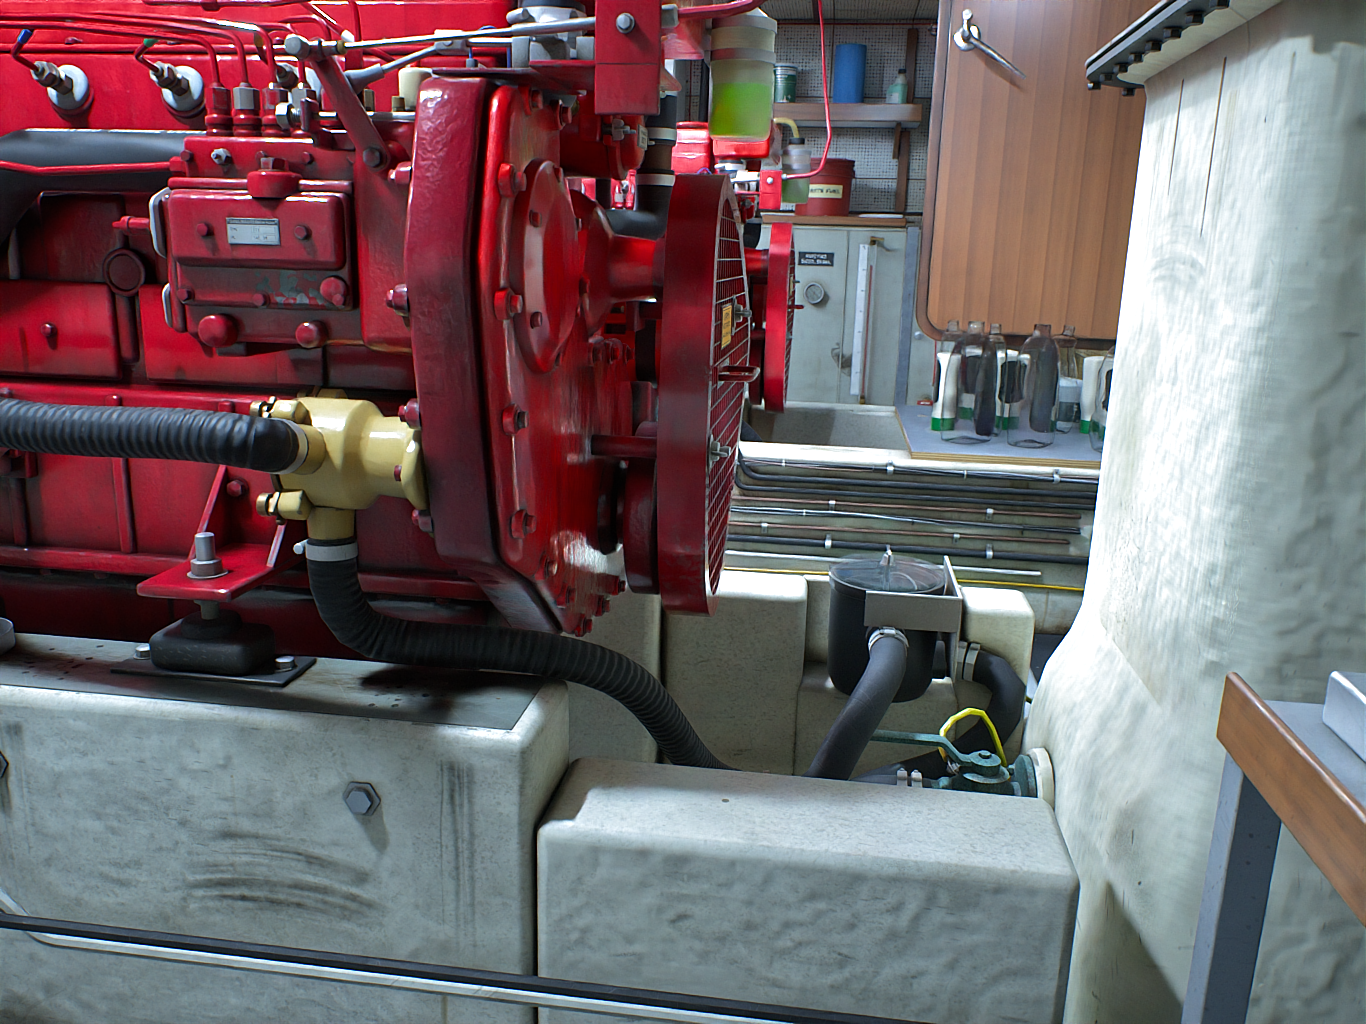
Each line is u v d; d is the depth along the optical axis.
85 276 1.078
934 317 2.698
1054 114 2.507
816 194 3.946
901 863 0.854
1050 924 0.844
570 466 1.011
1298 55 0.808
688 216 1.031
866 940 0.870
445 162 0.767
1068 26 2.457
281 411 0.852
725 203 1.110
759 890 0.872
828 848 0.867
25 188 1.011
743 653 1.539
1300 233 0.821
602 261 1.093
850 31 4.129
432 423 0.815
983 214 2.606
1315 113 0.801
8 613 1.172
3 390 1.077
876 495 2.242
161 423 0.793
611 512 1.148
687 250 1.025
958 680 1.511
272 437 0.790
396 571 1.066
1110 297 2.555
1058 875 0.841
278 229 0.857
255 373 1.069
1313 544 0.863
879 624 1.382
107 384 1.103
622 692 1.009
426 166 0.768
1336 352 0.826
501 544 0.860
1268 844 0.679
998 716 1.423
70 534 1.109
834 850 0.865
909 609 1.372
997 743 1.354
